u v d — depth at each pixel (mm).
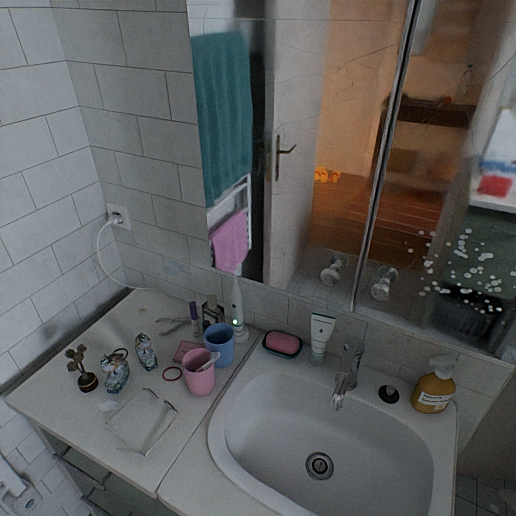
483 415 851
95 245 1074
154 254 1087
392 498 800
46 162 871
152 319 1072
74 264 1024
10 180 807
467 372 805
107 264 1138
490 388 800
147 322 1062
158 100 790
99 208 1050
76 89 879
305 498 805
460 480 1507
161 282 1148
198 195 884
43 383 893
